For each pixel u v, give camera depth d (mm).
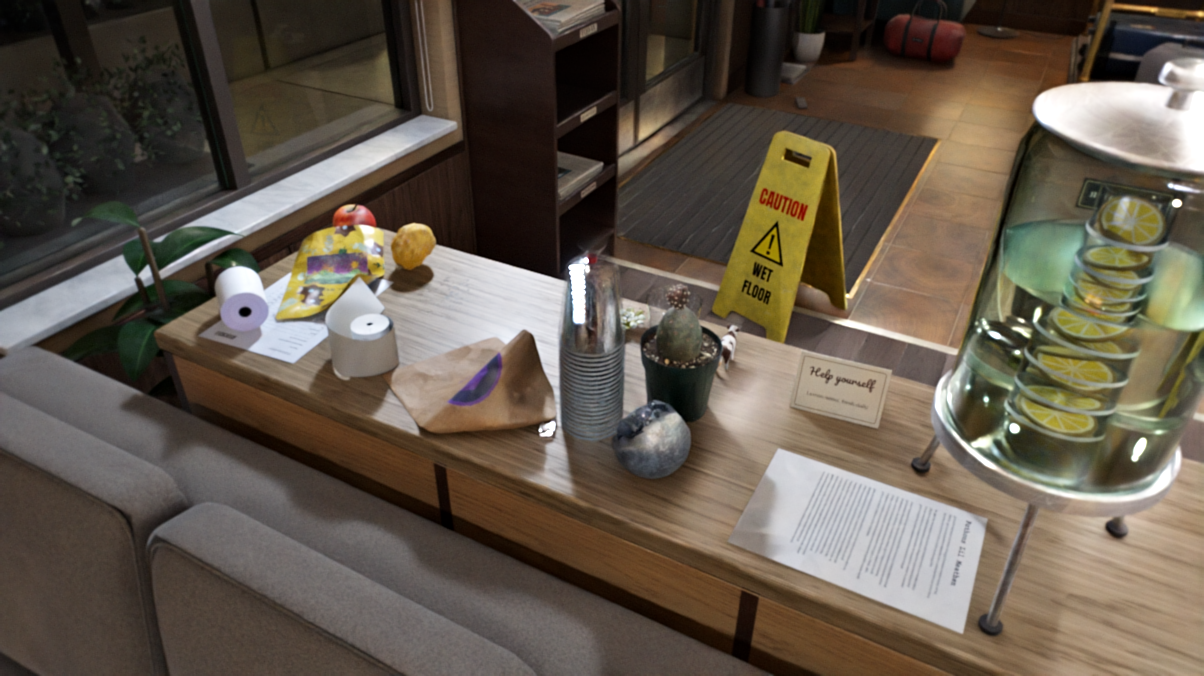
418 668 788
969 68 5256
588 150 3003
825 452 1010
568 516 960
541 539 1005
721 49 4573
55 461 1018
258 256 2074
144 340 1453
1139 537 902
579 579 1008
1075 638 795
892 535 900
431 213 2645
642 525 910
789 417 1064
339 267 1355
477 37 2499
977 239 3328
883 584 846
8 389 1210
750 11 4727
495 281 1339
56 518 992
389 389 1104
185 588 902
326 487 1051
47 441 1052
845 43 5714
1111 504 718
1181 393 668
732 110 4554
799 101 4624
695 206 3547
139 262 1554
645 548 922
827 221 2674
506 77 2520
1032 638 795
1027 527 755
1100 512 723
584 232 3088
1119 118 623
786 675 911
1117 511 723
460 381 1106
